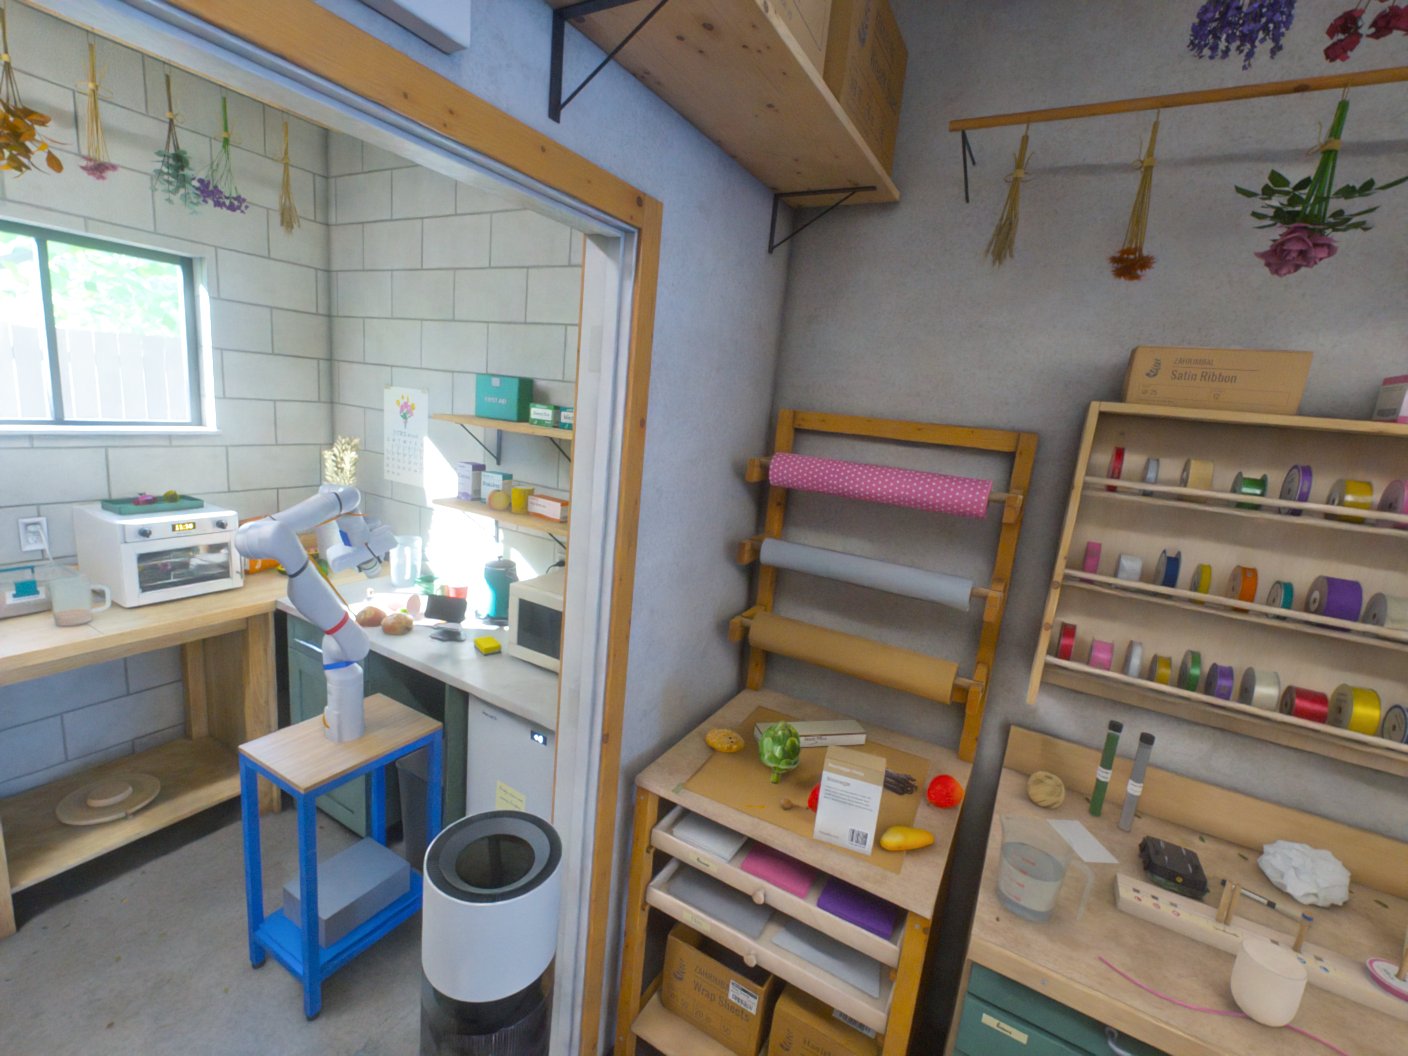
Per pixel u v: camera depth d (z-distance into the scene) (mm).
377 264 2778
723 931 1466
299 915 1871
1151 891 1245
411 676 2371
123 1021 1720
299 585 1583
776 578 2002
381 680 2262
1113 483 1360
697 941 1845
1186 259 1405
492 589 2331
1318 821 1391
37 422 2285
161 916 2048
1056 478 1582
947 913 1859
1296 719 1258
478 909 1023
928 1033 1905
